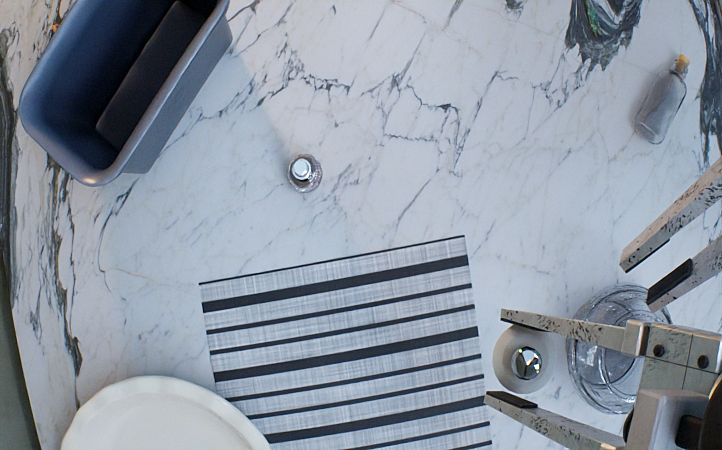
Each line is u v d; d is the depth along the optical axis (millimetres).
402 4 678
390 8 678
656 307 337
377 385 662
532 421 366
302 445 660
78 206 671
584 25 678
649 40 677
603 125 673
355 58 676
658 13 679
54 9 679
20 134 674
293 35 677
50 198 671
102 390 605
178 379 606
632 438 236
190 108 674
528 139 673
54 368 664
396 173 672
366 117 674
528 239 669
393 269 666
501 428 661
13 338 928
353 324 664
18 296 667
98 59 601
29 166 672
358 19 678
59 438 661
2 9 680
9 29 679
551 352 404
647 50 677
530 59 676
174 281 668
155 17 656
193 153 673
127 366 664
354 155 672
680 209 313
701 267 316
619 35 677
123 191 671
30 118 539
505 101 674
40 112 552
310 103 674
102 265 668
